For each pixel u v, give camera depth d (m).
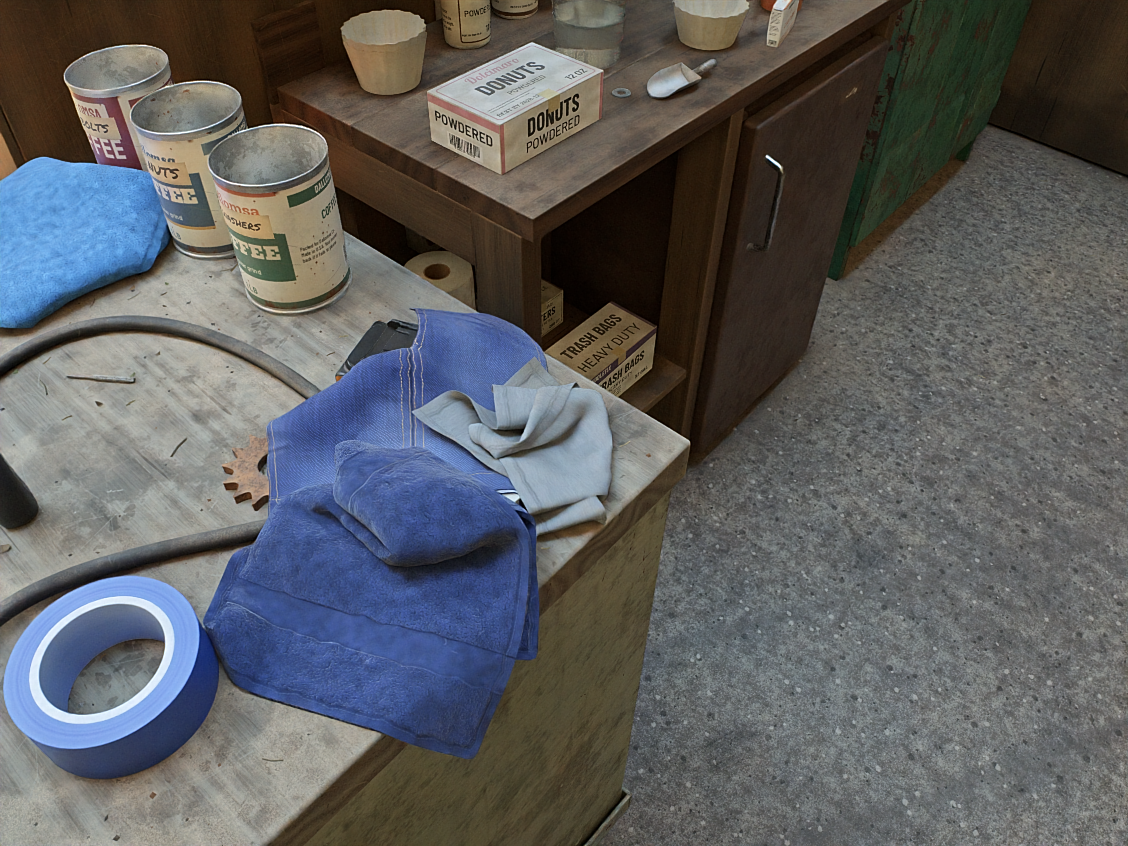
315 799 0.530
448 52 1.370
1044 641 1.713
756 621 1.740
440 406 0.702
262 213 0.747
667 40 1.410
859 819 1.479
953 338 2.323
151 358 0.787
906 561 1.840
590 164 1.148
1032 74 2.918
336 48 1.371
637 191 1.656
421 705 0.569
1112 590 1.794
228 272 0.873
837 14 1.497
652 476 0.704
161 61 0.911
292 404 0.751
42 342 0.784
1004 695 1.635
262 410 0.746
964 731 1.587
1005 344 2.310
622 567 0.778
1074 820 1.476
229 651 0.574
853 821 1.477
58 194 0.878
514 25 1.442
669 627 1.729
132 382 0.766
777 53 1.385
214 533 0.642
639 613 0.890
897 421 2.114
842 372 2.227
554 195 1.097
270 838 0.512
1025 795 1.506
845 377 2.215
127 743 0.510
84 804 0.521
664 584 1.795
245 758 0.543
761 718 1.603
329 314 0.831
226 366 0.781
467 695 0.584
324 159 0.758
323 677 0.577
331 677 0.577
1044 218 2.719
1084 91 2.838
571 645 0.777
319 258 0.801
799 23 1.467
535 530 0.635
